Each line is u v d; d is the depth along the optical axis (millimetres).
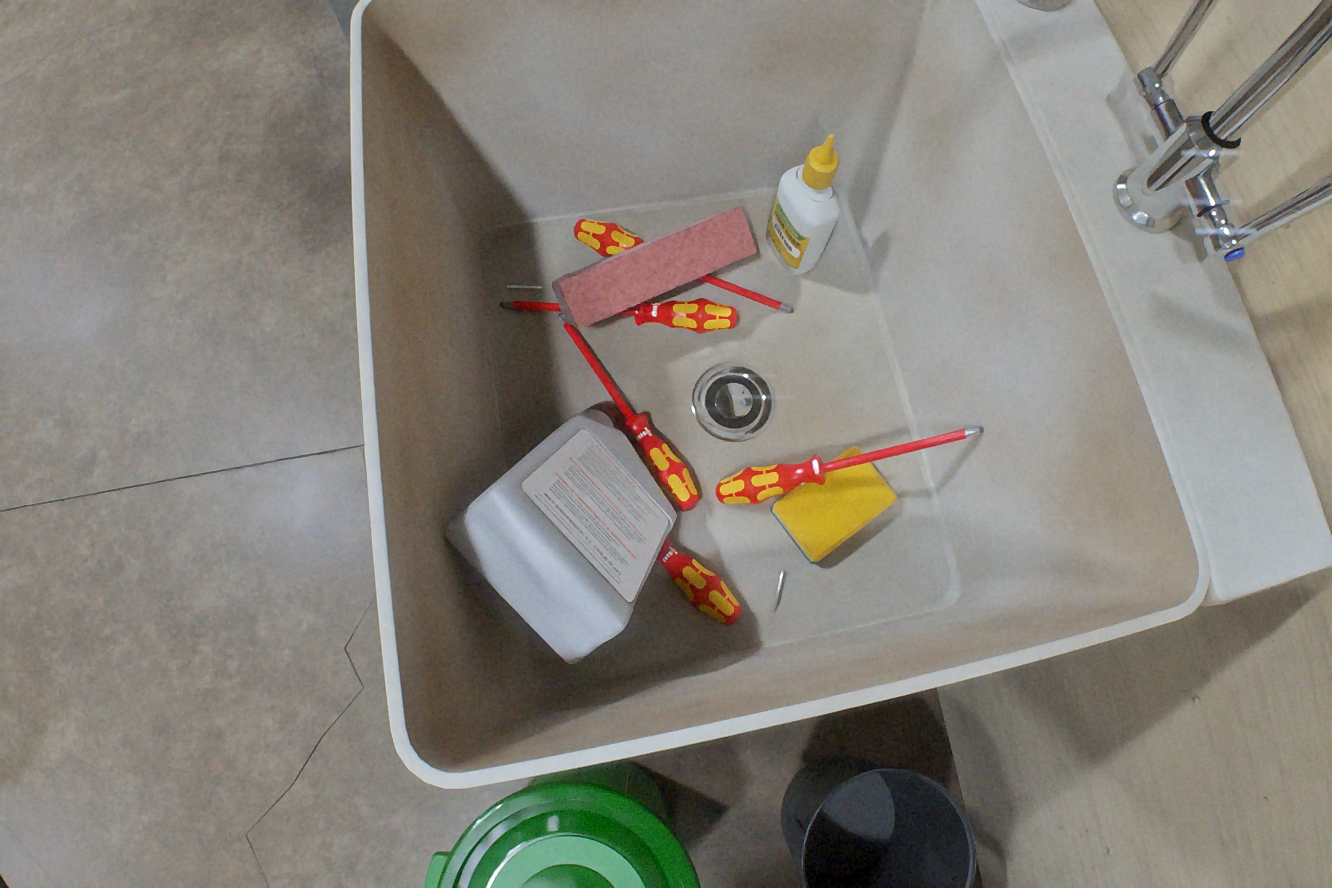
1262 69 351
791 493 695
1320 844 453
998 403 597
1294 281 440
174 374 1281
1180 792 623
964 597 686
